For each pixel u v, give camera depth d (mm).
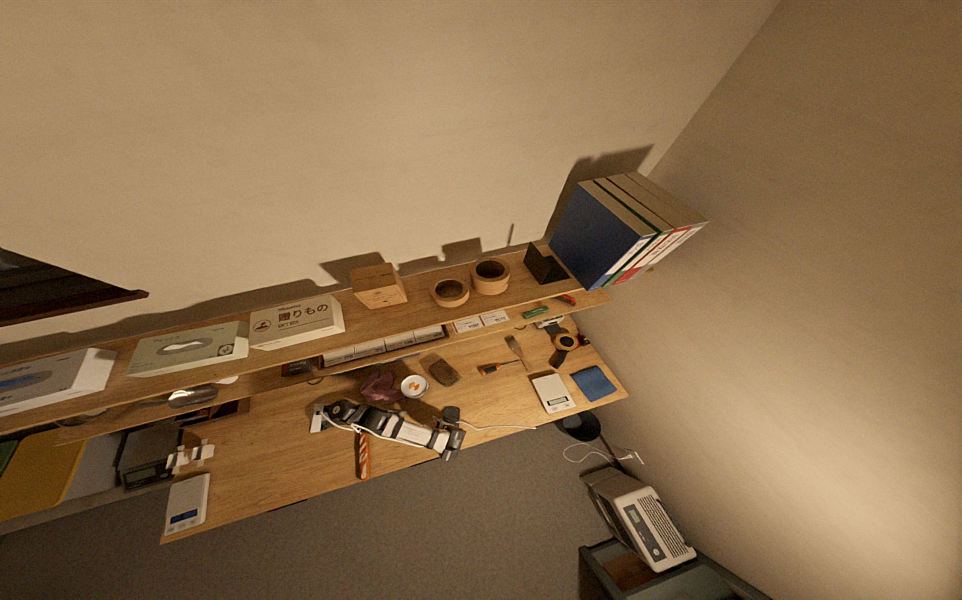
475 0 337
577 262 781
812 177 474
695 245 714
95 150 372
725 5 419
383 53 360
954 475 450
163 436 1302
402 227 687
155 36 295
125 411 877
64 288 609
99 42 288
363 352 971
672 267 804
